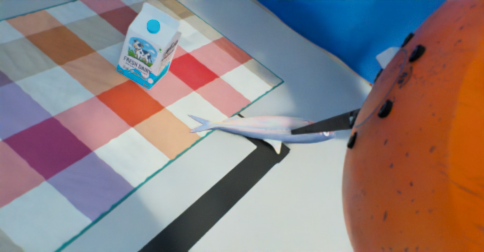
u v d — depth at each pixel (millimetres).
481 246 133
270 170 701
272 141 726
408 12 923
